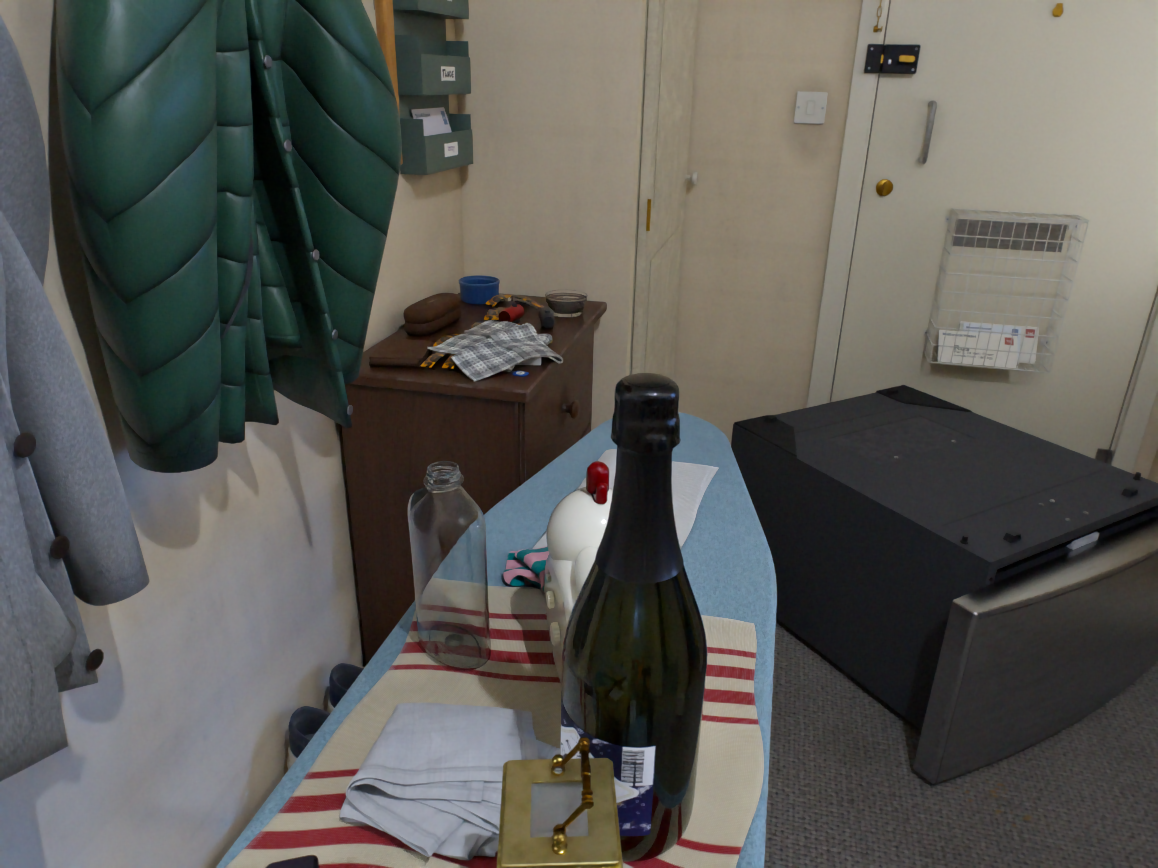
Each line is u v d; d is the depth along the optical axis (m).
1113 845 1.576
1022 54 2.215
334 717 0.643
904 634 1.800
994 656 1.588
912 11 2.236
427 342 1.484
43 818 0.921
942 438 2.130
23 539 0.638
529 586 0.814
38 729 0.663
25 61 0.796
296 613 1.397
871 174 2.413
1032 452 2.059
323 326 1.003
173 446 0.885
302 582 1.405
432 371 1.390
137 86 0.708
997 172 2.335
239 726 1.271
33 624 0.650
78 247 0.880
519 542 0.890
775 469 2.072
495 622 0.758
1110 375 2.471
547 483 1.020
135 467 0.997
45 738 0.668
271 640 1.331
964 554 1.627
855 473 1.926
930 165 2.368
